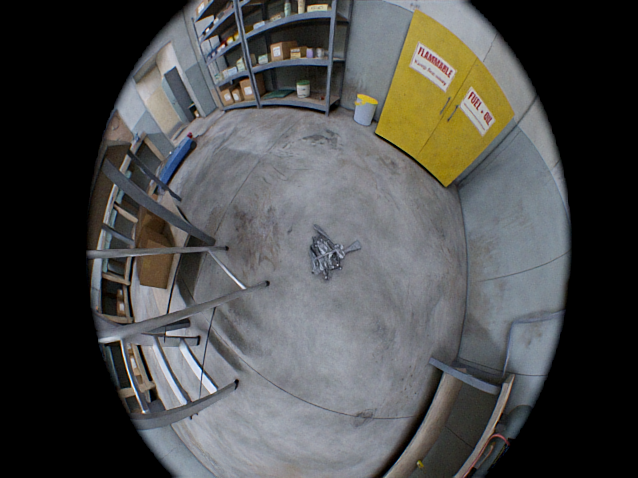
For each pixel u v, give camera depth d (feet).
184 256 1.792
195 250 1.158
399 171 2.946
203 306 0.677
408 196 2.717
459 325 1.892
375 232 2.339
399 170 2.959
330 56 1.617
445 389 1.030
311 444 1.062
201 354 1.299
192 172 2.527
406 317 1.943
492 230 1.512
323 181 2.556
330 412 1.371
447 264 2.328
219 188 2.365
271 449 0.861
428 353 1.727
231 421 0.932
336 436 1.173
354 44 1.562
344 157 2.834
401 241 2.346
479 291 1.684
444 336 1.825
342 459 0.905
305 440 1.092
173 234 1.225
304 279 2.010
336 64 2.358
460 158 1.926
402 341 1.814
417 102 1.721
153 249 0.434
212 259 1.901
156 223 0.955
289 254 2.095
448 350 1.715
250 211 2.249
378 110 3.339
